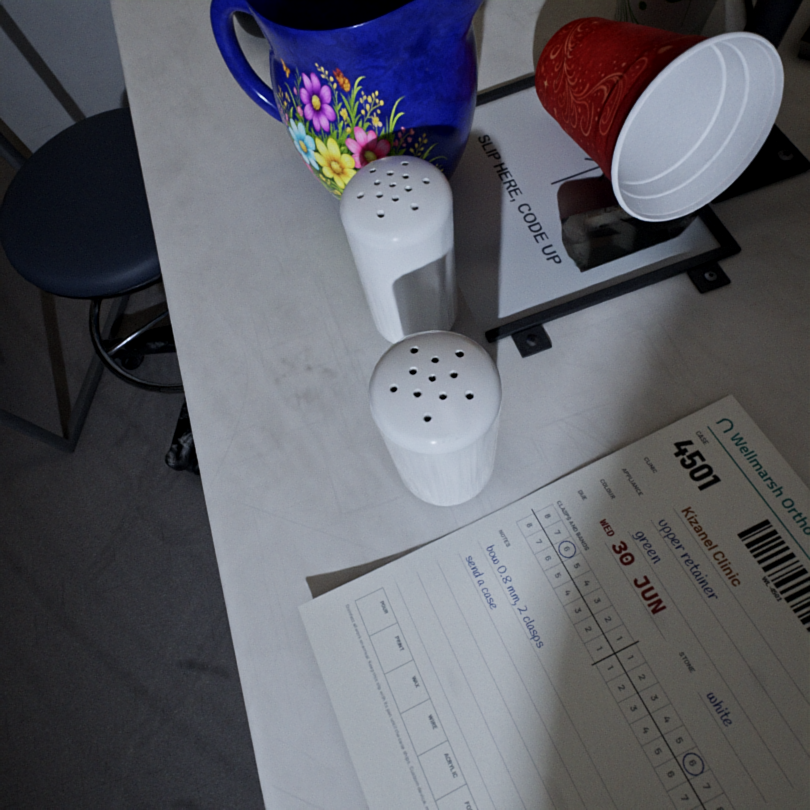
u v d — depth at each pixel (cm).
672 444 24.9
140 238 78.4
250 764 101.5
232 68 30.0
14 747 107.7
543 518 24.5
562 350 27.6
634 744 21.0
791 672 21.1
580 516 24.3
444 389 17.6
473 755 21.3
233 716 105.0
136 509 123.6
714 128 27.4
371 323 29.6
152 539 120.5
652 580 23.0
